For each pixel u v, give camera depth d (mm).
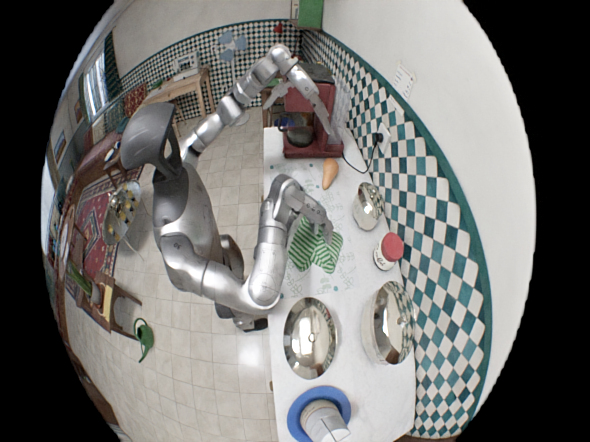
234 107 437
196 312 1262
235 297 316
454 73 208
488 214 191
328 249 583
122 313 1102
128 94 1703
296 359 356
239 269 959
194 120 2533
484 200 204
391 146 607
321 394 386
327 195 730
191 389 936
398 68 450
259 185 1882
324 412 298
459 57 158
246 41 1865
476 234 233
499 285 124
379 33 481
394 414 321
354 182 771
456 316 274
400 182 577
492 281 156
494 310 122
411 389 358
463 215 282
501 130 95
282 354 459
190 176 418
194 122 2502
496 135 121
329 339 377
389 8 343
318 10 995
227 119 449
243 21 1629
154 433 499
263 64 357
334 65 1050
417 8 208
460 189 289
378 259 565
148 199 1773
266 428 849
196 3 1199
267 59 355
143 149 225
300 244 607
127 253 1423
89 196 1797
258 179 1921
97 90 1207
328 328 390
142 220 1632
